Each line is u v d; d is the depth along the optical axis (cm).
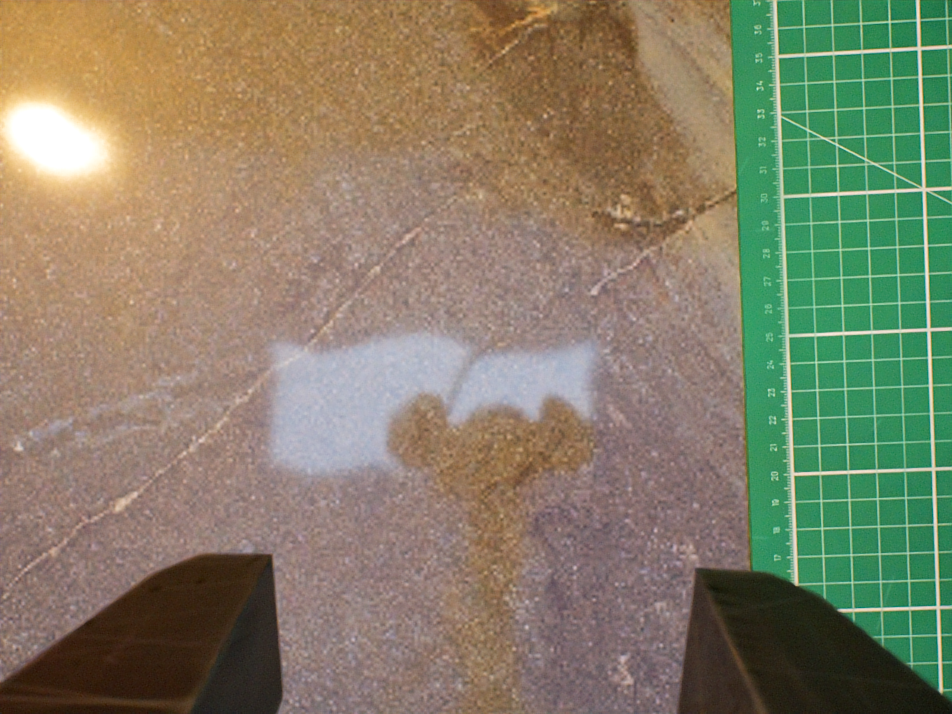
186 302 26.2
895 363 25.1
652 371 25.7
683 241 25.5
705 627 9.3
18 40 26.2
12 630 26.6
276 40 25.9
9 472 26.5
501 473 25.9
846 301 25.1
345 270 26.0
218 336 26.2
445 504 26.0
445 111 25.7
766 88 25.1
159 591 9.1
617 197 25.6
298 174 26.0
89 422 26.4
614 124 25.6
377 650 26.2
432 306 25.9
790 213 25.2
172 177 26.1
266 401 26.1
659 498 25.7
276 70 25.9
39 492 26.5
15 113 26.3
